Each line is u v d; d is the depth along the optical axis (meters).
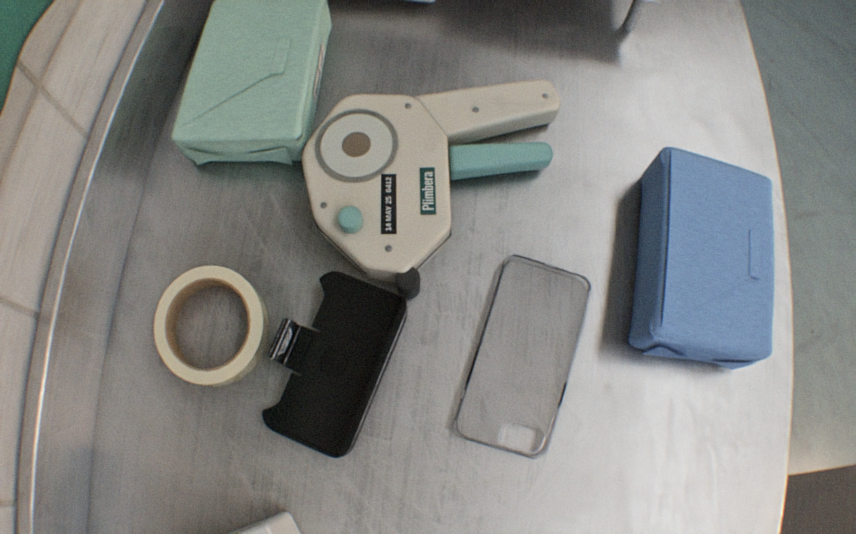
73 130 0.380
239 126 0.442
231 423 0.424
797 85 1.589
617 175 0.484
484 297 0.453
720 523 0.395
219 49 0.466
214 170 0.486
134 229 0.471
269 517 0.397
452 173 0.458
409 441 0.421
